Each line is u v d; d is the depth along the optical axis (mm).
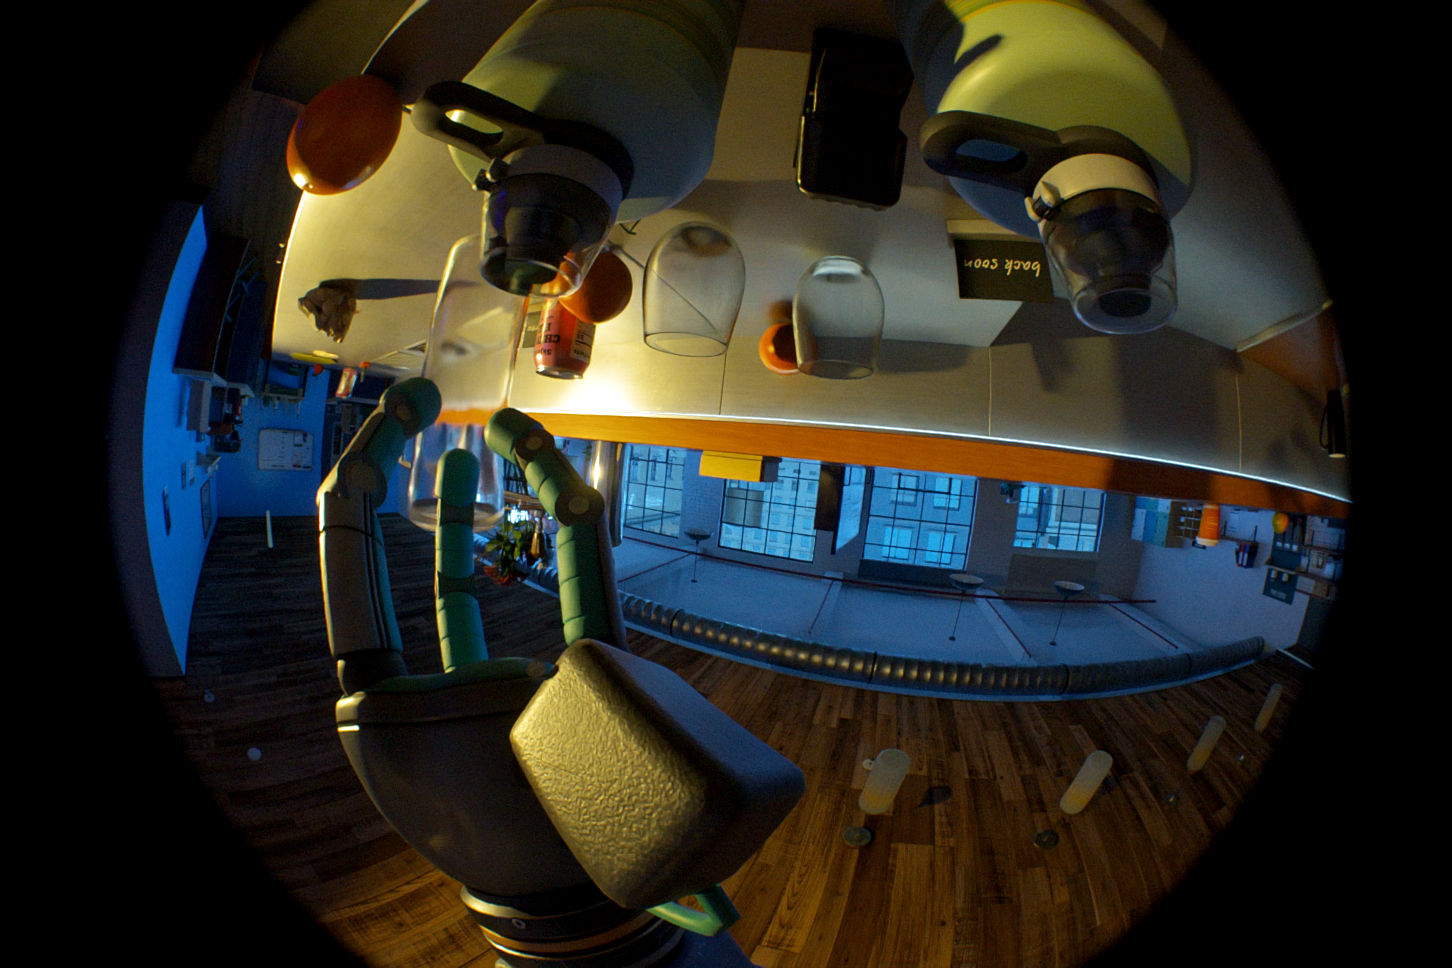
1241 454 220
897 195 141
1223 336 213
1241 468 220
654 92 51
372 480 73
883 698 2009
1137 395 343
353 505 64
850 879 715
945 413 470
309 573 1919
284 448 2740
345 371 877
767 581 6700
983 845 710
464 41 72
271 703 576
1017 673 2294
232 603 883
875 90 108
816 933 482
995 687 2318
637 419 627
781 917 568
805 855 862
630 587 5498
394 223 223
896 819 996
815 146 131
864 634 4542
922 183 187
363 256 263
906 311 399
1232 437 235
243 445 2067
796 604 5611
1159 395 323
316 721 722
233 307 946
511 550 1040
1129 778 629
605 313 330
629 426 632
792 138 172
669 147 68
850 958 346
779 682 2230
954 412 466
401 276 337
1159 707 989
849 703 1972
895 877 681
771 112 152
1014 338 430
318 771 485
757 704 1957
